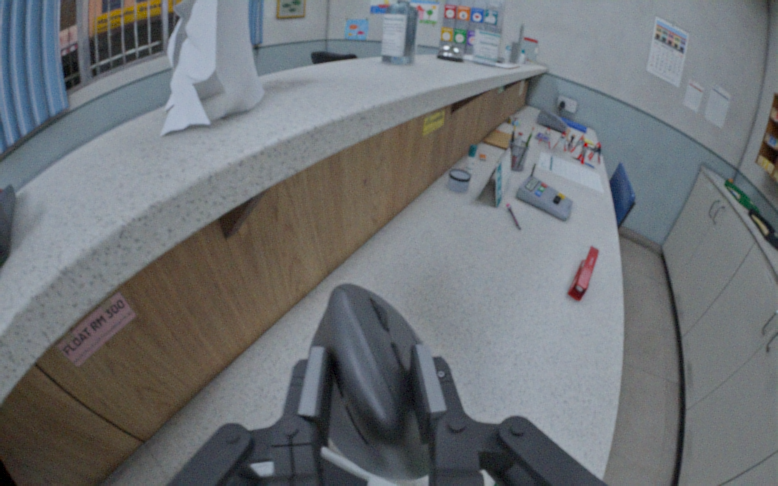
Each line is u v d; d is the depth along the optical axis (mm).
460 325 487
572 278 592
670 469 564
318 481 54
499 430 70
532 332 477
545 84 1879
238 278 354
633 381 1026
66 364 127
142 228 123
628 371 1079
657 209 1760
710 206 1176
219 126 221
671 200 1650
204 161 166
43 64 498
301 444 64
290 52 2362
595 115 1771
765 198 750
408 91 345
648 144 1606
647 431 783
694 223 1365
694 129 1296
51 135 778
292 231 422
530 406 363
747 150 980
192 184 147
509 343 459
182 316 281
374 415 93
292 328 452
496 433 72
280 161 206
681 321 1179
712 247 1065
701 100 1156
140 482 168
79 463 100
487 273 592
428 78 447
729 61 821
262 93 304
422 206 769
